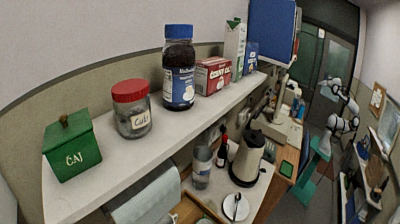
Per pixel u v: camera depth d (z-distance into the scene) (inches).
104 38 10.46
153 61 15.37
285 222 46.95
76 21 7.97
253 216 21.50
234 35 17.83
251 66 24.47
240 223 20.76
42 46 6.31
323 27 75.41
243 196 24.25
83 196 5.95
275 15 24.30
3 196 3.22
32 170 7.29
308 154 36.27
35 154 7.52
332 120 39.68
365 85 48.72
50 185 5.73
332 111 89.48
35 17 4.90
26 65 5.53
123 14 10.93
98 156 7.76
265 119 48.91
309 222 43.16
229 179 28.43
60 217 4.53
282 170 34.92
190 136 11.12
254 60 24.68
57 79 8.23
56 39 7.14
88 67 10.21
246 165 25.08
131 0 10.91
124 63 12.85
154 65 15.66
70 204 5.33
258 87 53.17
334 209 42.54
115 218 11.33
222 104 14.80
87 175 7.08
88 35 9.24
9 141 4.96
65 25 7.34
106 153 8.73
